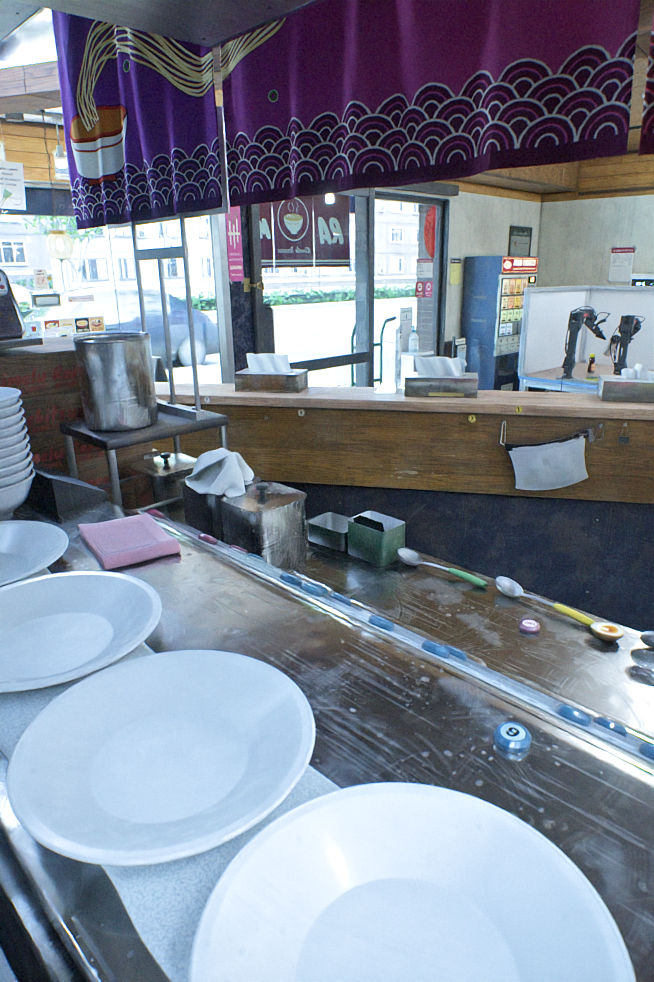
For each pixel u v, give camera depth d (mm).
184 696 681
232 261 3745
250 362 2355
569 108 691
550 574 2255
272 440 2296
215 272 3750
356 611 933
